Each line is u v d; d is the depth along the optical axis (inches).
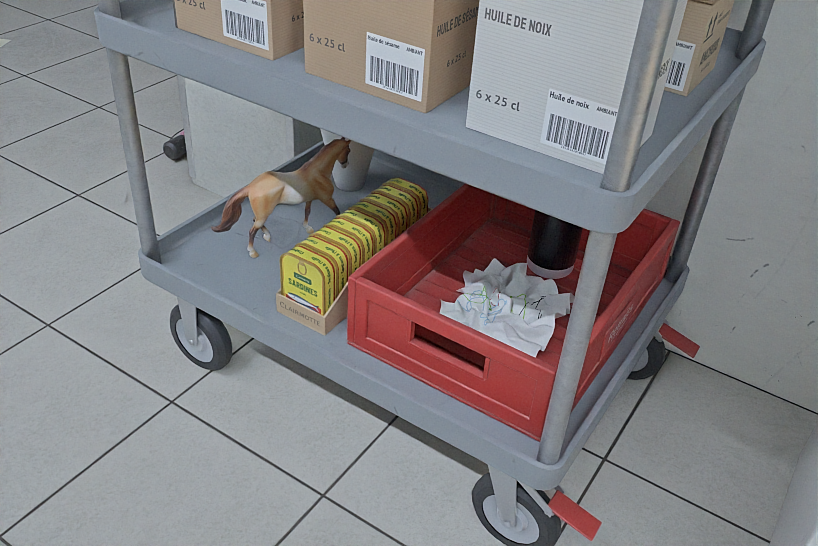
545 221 45.05
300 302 43.15
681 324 53.77
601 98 28.36
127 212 65.18
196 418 48.04
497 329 42.56
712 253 49.97
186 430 47.25
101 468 44.72
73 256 60.09
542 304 45.08
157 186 68.61
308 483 44.70
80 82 84.11
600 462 47.07
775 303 49.21
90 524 41.82
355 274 39.59
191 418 48.02
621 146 25.94
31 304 55.46
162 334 53.78
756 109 44.25
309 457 46.16
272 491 44.13
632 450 47.95
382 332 40.19
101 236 62.33
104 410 48.13
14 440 45.94
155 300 56.55
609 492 45.37
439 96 33.48
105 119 77.82
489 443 36.42
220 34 37.59
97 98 81.34
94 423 47.28
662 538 43.11
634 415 50.26
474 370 37.89
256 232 47.02
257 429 47.62
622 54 27.15
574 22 27.56
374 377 39.19
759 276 48.94
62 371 50.52
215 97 61.96
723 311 51.51
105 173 69.83
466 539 42.38
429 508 43.82
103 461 45.11
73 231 62.65
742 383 53.13
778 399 52.11
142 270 46.50
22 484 43.57
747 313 50.61
